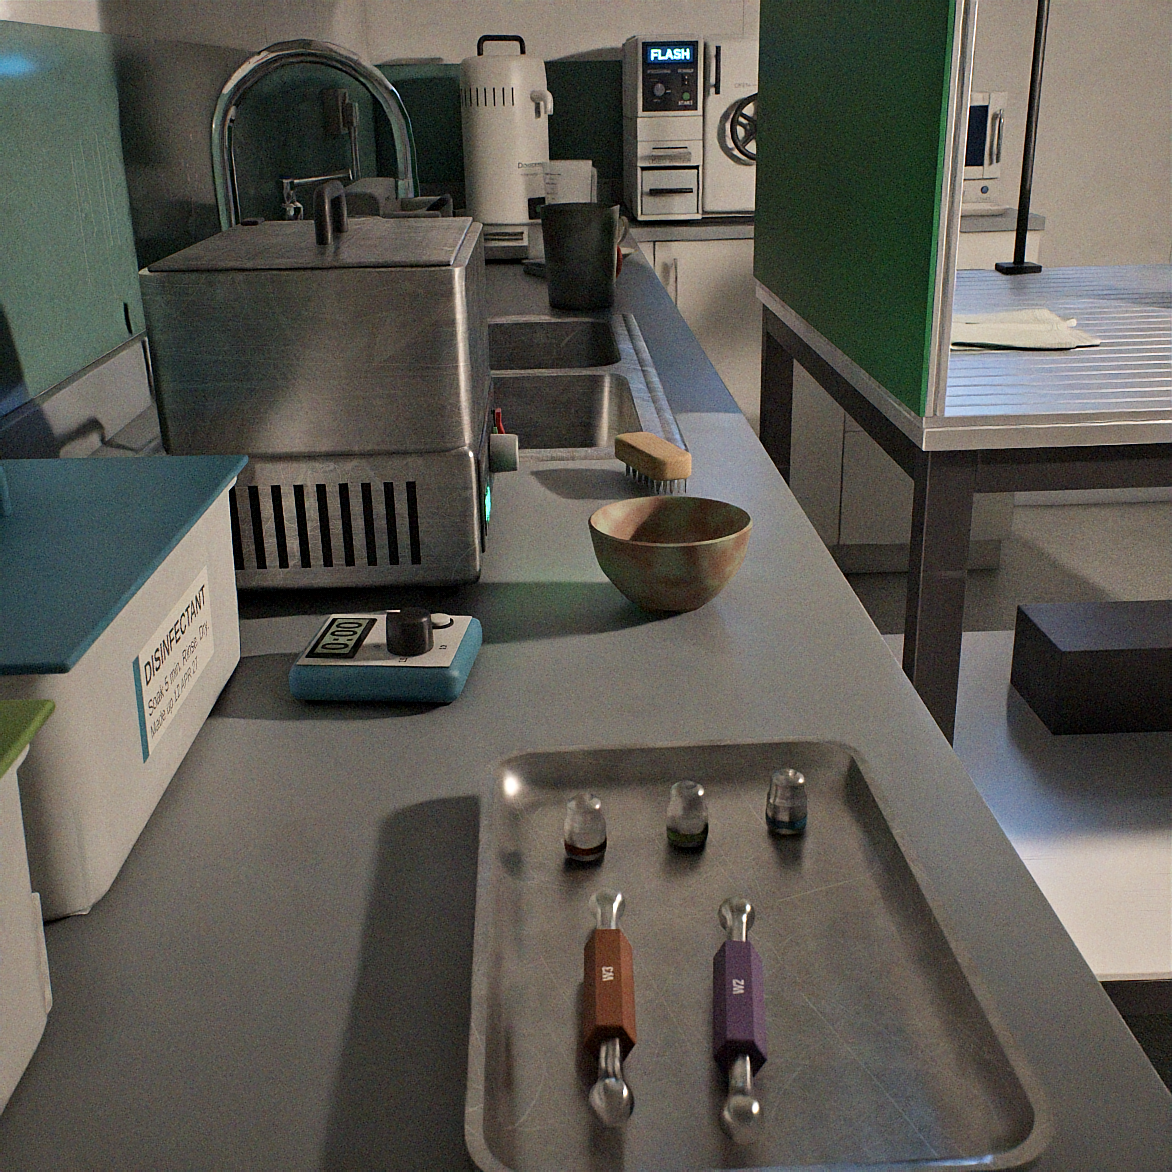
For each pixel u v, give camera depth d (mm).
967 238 3224
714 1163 422
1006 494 3450
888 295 1437
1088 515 4004
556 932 537
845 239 1627
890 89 1406
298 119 2503
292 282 807
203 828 623
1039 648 2200
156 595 631
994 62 3677
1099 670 2119
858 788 617
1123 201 3816
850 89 1581
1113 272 2266
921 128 1299
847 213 1613
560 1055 470
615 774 646
